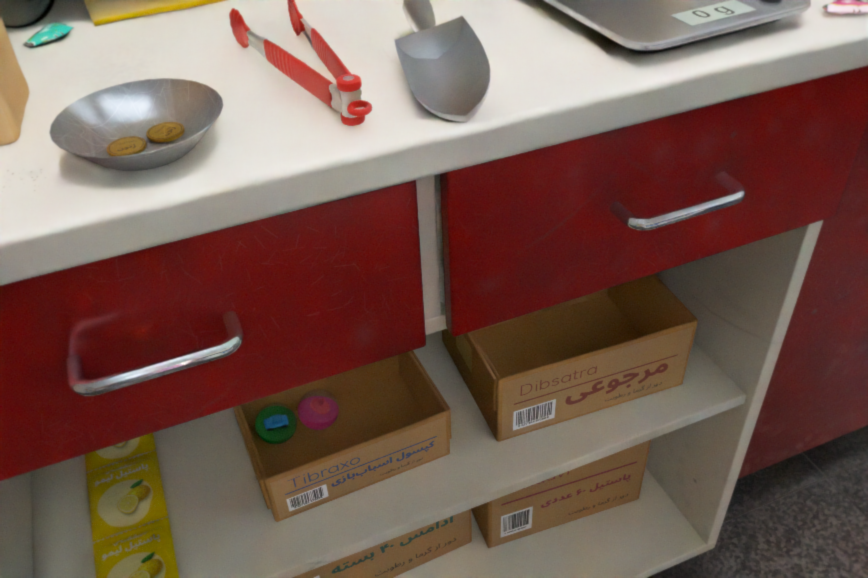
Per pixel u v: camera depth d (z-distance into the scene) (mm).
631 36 559
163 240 464
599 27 579
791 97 618
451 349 975
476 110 504
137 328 507
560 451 868
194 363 497
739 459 988
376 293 569
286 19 660
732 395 921
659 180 615
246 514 821
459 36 572
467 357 896
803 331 1021
